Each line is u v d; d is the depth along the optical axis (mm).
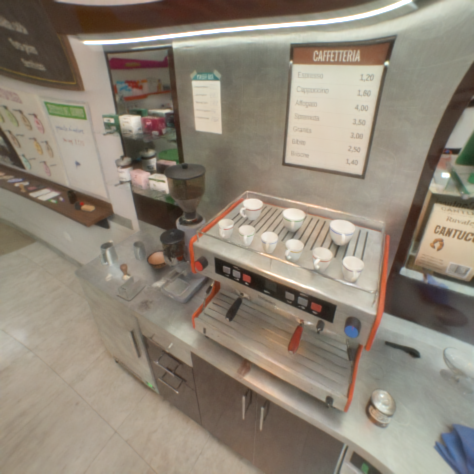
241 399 1199
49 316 2520
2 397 1960
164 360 1488
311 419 937
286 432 1116
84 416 1784
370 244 989
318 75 963
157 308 1375
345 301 751
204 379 1315
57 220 2939
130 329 1532
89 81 1680
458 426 904
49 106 2010
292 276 841
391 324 1230
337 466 1054
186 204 1294
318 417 932
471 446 865
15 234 3812
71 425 1750
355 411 944
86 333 2360
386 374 1058
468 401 1001
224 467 1545
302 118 1058
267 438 1233
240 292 1014
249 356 1045
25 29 1734
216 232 1071
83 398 1880
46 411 1835
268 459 1329
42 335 2338
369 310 721
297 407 964
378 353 1141
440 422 934
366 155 983
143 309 1370
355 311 742
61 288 2851
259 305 1213
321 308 798
